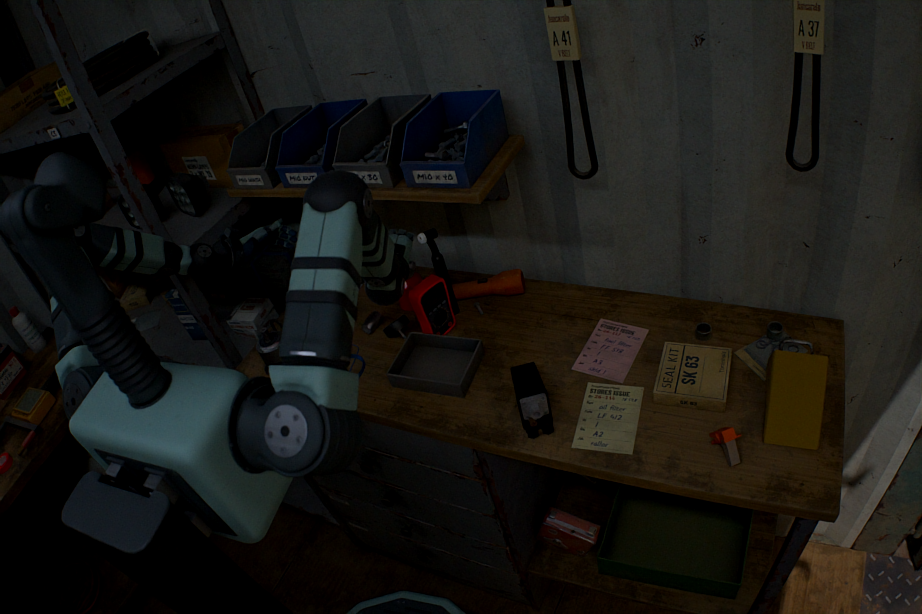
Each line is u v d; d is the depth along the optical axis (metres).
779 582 1.011
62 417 1.492
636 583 1.382
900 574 1.402
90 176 0.570
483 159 1.020
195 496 0.676
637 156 1.068
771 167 0.945
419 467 1.268
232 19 1.192
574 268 1.309
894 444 1.196
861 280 0.976
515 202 1.270
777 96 0.856
